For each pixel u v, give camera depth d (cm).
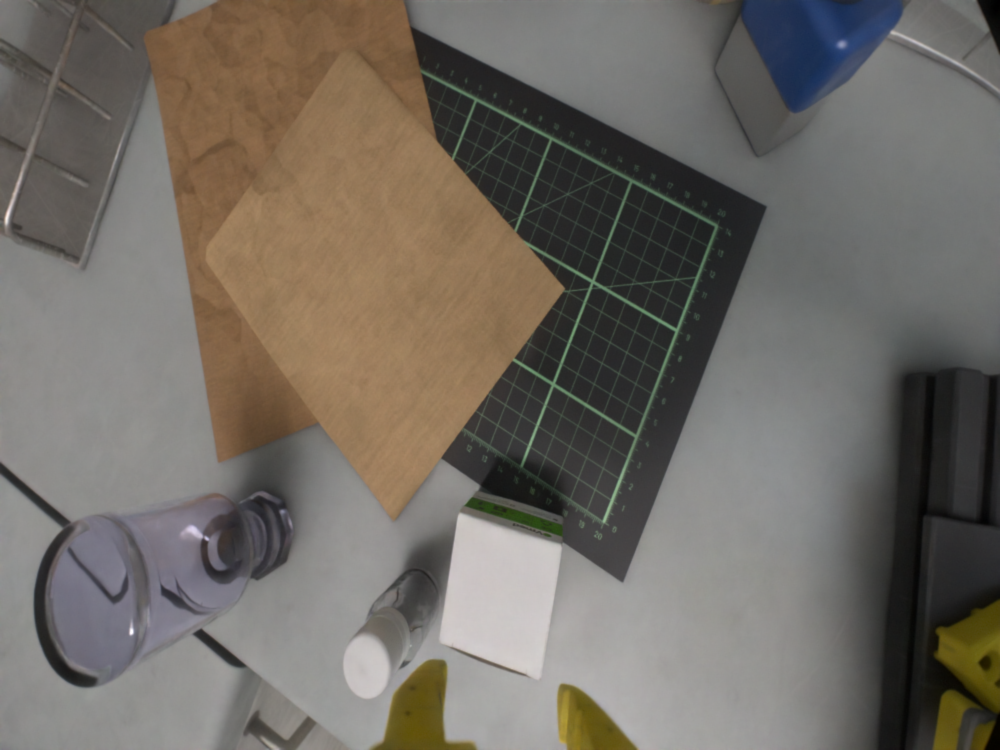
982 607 17.1
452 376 24.1
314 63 27.1
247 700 27.8
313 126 26.5
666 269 23.0
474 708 23.4
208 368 26.7
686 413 22.4
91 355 28.4
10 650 27.9
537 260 23.8
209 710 25.6
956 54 21.4
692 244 22.8
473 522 19.5
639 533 22.3
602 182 23.7
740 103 22.5
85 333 28.5
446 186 24.7
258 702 35.7
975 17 21.0
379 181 25.4
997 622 15.9
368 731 24.1
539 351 23.7
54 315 29.0
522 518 20.8
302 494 25.6
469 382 23.9
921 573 17.9
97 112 28.2
